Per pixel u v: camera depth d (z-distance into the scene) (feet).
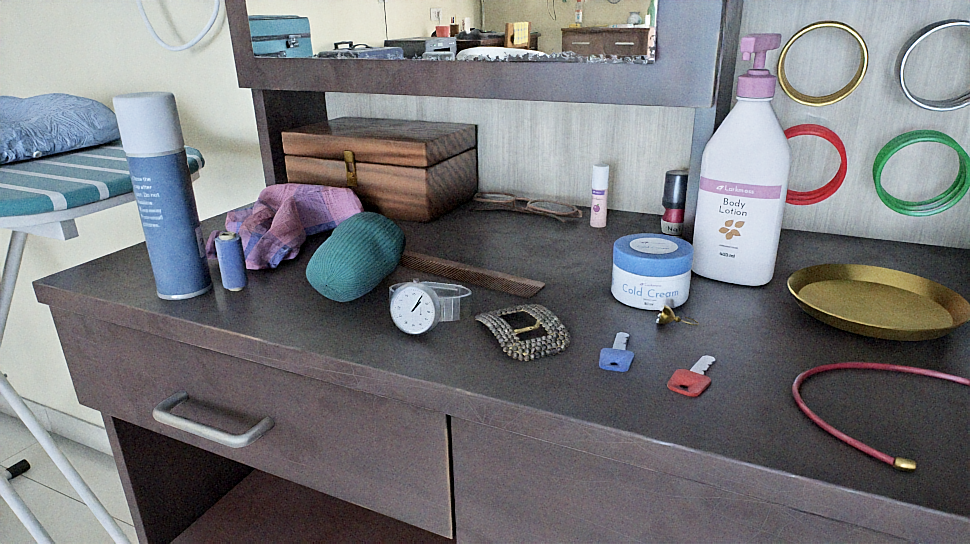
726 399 1.284
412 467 1.512
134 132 1.607
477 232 2.261
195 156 2.610
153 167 1.644
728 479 1.134
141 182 1.658
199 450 2.533
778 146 1.637
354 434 1.561
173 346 1.761
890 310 1.611
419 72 2.138
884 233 2.102
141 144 1.618
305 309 1.710
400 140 2.299
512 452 1.359
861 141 2.038
